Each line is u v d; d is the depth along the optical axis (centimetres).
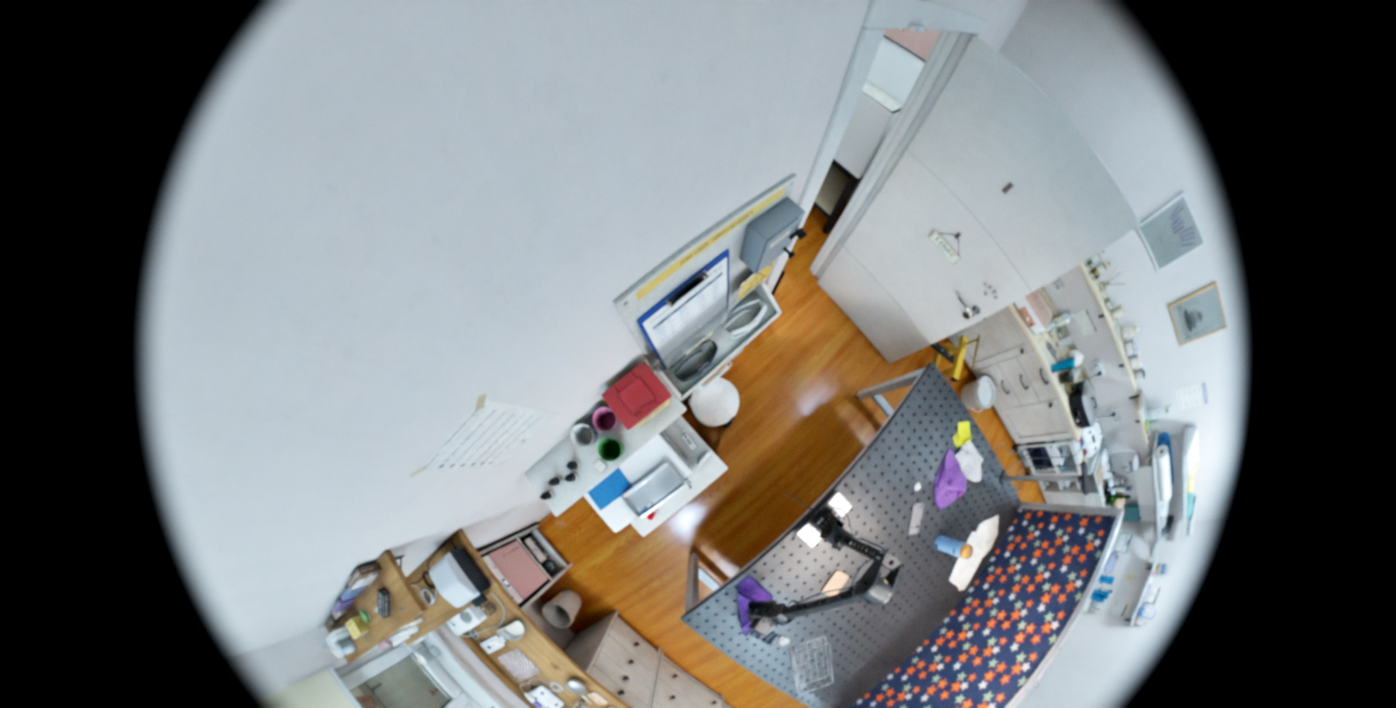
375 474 30.4
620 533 197.1
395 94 8.9
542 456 87.8
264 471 11.2
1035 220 68.2
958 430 124.8
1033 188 61.5
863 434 210.5
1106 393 108.8
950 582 105.0
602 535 196.5
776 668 99.7
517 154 19.7
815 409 215.6
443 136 13.8
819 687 89.6
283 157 5.0
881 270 169.8
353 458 24.8
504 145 18.2
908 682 78.7
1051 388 136.9
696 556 188.0
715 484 205.1
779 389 219.3
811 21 22.8
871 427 211.5
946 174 93.6
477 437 49.2
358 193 11.4
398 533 47.3
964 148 77.9
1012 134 55.9
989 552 106.6
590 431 89.7
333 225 11.0
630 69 19.4
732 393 180.4
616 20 14.5
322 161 7.6
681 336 79.6
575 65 16.2
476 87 12.8
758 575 113.3
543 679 97.8
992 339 176.5
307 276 10.9
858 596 62.4
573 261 36.1
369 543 38.4
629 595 185.3
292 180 6.4
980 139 69.1
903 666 91.1
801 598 109.7
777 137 42.3
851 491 120.9
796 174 58.2
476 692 74.1
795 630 105.3
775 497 202.1
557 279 36.4
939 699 56.0
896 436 125.8
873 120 134.1
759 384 220.3
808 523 115.7
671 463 106.7
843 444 209.4
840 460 206.8
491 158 18.3
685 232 49.3
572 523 198.3
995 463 119.3
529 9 10.2
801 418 214.4
